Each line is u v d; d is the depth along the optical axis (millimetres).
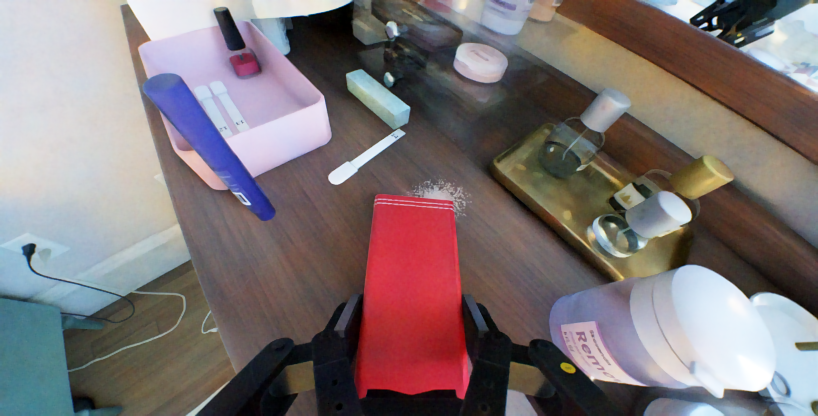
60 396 496
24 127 389
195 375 716
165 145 210
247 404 68
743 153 246
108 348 708
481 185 235
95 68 413
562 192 240
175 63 244
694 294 94
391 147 247
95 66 411
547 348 90
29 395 443
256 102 253
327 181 213
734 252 234
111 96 459
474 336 107
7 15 300
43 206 487
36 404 445
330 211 197
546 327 169
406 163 238
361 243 186
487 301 174
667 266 207
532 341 96
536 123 307
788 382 158
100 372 670
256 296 155
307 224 188
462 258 190
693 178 171
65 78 391
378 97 256
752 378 77
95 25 376
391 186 220
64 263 600
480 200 225
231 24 231
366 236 190
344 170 218
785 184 228
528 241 207
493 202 226
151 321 774
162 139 214
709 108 252
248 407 68
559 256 203
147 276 823
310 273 168
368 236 190
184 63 250
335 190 209
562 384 74
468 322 119
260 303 153
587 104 282
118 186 582
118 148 529
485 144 270
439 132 270
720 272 217
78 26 362
